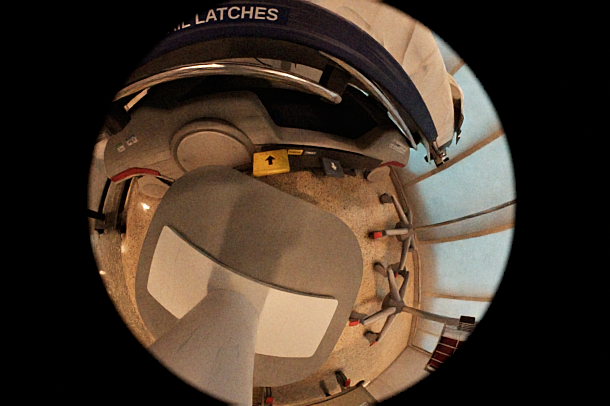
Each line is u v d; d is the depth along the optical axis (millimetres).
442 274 352
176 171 210
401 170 781
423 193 601
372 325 373
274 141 256
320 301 136
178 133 120
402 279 555
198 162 215
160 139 110
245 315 78
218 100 127
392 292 366
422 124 120
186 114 112
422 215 618
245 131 208
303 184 558
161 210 106
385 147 358
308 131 314
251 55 54
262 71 61
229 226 147
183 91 103
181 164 191
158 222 98
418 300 470
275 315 111
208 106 125
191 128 127
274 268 146
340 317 138
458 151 254
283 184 526
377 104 347
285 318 112
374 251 554
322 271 164
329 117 531
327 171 319
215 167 167
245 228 154
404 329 381
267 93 433
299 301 128
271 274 142
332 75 82
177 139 126
